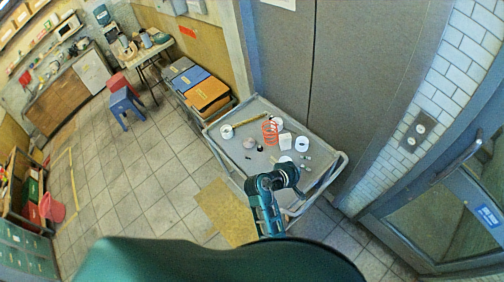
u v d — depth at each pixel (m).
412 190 0.764
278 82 1.174
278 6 0.759
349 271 0.093
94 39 2.617
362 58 0.637
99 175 1.912
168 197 1.707
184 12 1.350
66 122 2.643
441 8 0.266
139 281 0.060
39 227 1.254
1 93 1.400
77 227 1.542
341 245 1.338
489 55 0.225
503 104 0.254
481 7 0.175
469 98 0.338
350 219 1.417
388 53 0.538
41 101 2.014
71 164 2.060
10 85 1.540
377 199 0.978
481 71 0.268
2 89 1.395
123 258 0.066
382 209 1.058
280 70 1.080
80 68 2.362
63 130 2.524
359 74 0.696
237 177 1.623
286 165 0.646
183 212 1.618
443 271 0.779
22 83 1.750
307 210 1.534
